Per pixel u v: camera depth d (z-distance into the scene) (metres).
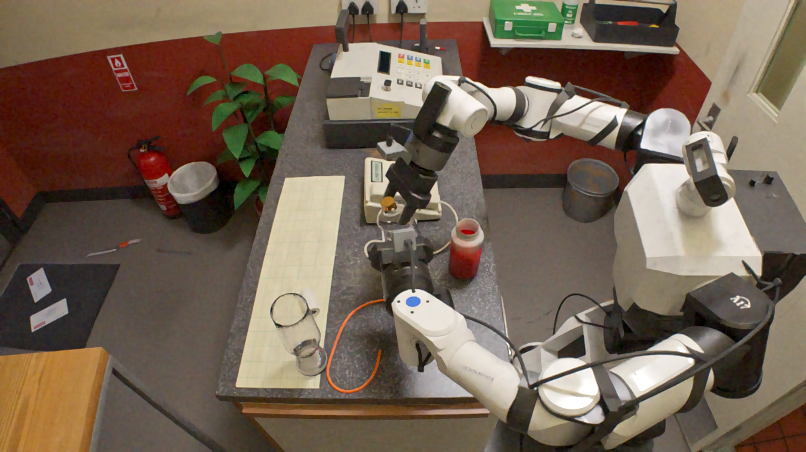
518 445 1.488
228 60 1.976
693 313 0.601
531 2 1.740
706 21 1.517
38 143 2.287
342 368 0.940
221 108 1.666
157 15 1.790
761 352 0.543
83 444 0.771
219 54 1.951
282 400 0.910
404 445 1.160
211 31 1.865
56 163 2.408
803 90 0.956
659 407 0.516
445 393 0.898
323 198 1.275
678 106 1.784
